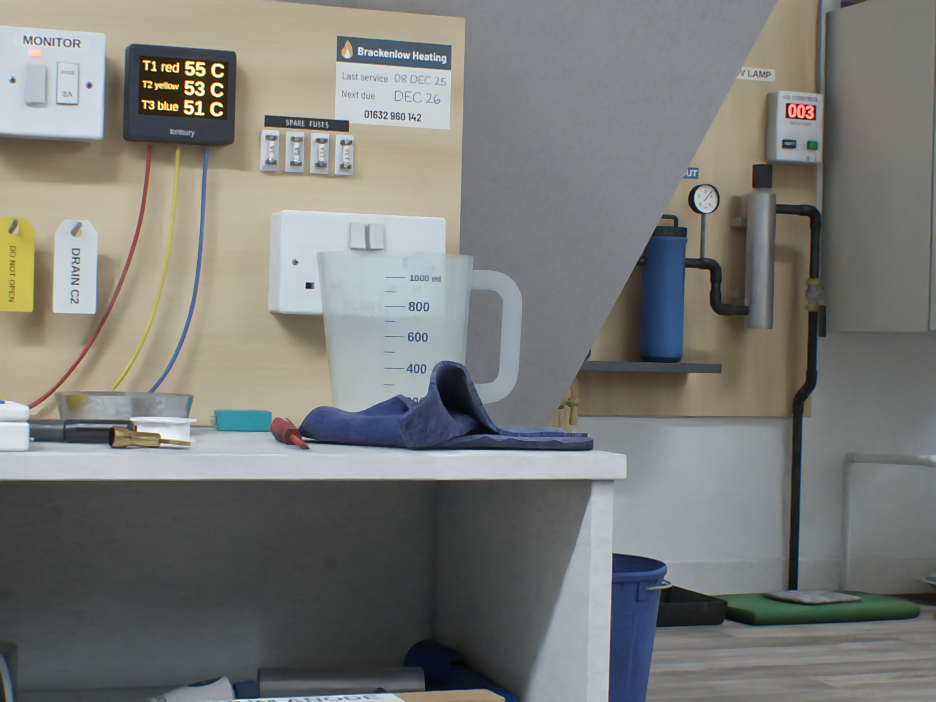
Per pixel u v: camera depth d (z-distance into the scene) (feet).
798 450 14.262
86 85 4.984
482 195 6.220
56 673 5.092
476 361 6.936
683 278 13.610
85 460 4.027
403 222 5.303
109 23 5.134
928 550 14.878
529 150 6.095
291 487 5.316
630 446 13.945
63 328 5.104
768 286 13.865
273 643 5.305
